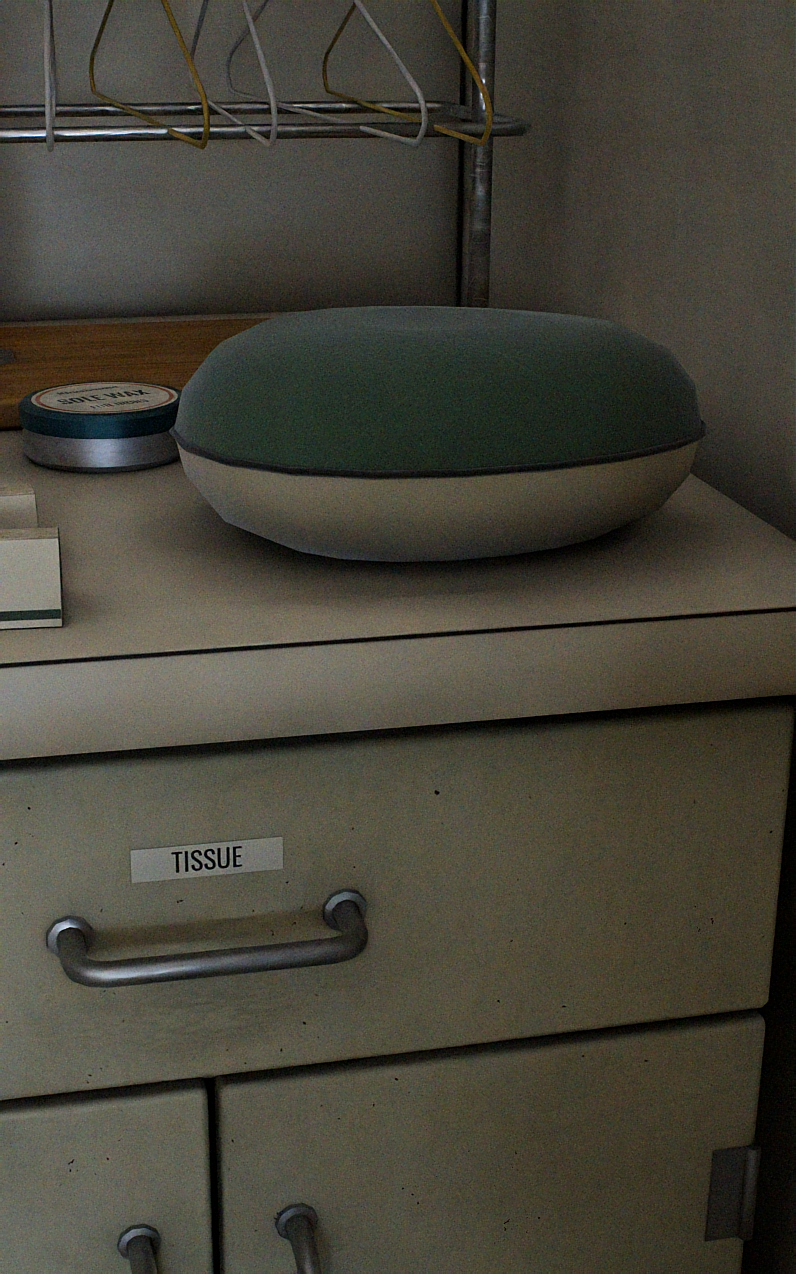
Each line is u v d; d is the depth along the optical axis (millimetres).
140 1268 751
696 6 915
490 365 732
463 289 1365
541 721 742
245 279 1334
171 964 694
